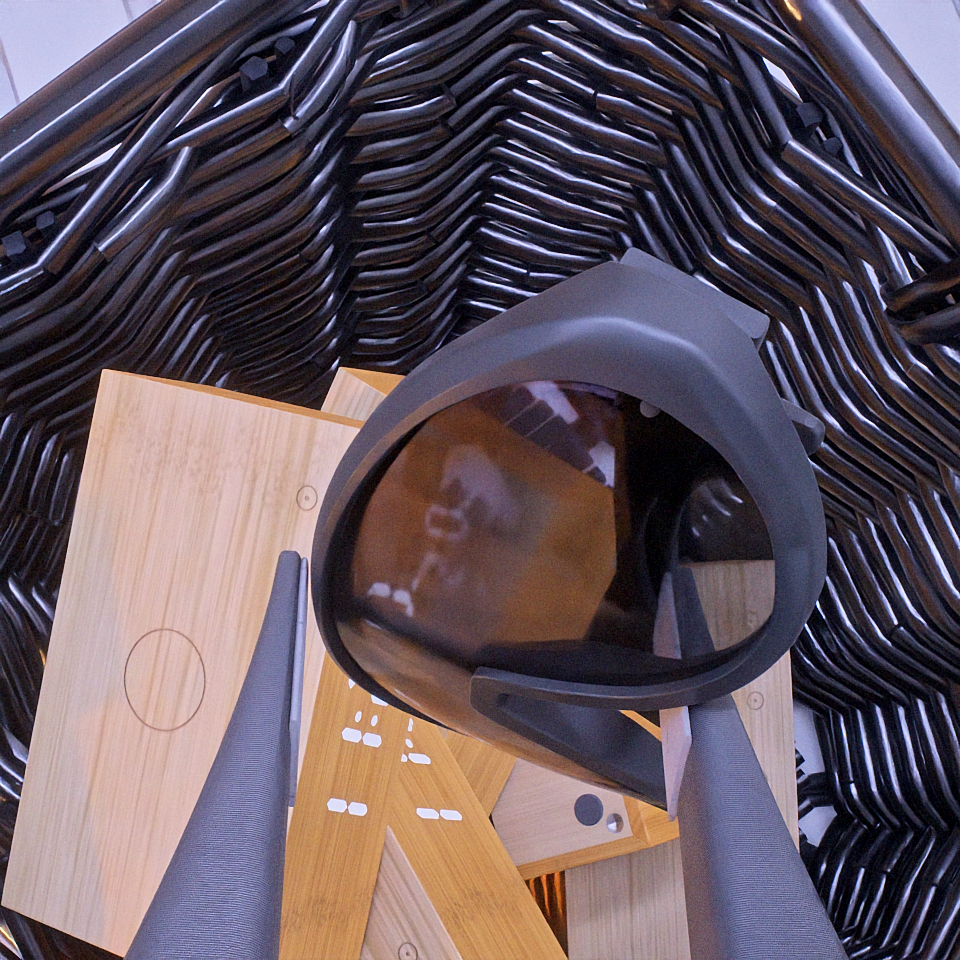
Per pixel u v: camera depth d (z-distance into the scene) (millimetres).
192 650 459
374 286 631
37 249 506
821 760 683
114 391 475
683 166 554
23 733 562
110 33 725
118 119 491
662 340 273
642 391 276
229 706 452
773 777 601
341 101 531
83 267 516
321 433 445
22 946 489
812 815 681
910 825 629
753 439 275
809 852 673
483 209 623
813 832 681
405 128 570
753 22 497
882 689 620
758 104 502
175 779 459
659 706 312
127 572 470
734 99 516
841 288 522
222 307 586
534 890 619
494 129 587
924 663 595
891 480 551
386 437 299
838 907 641
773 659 296
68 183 511
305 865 450
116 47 487
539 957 485
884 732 635
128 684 467
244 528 453
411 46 533
